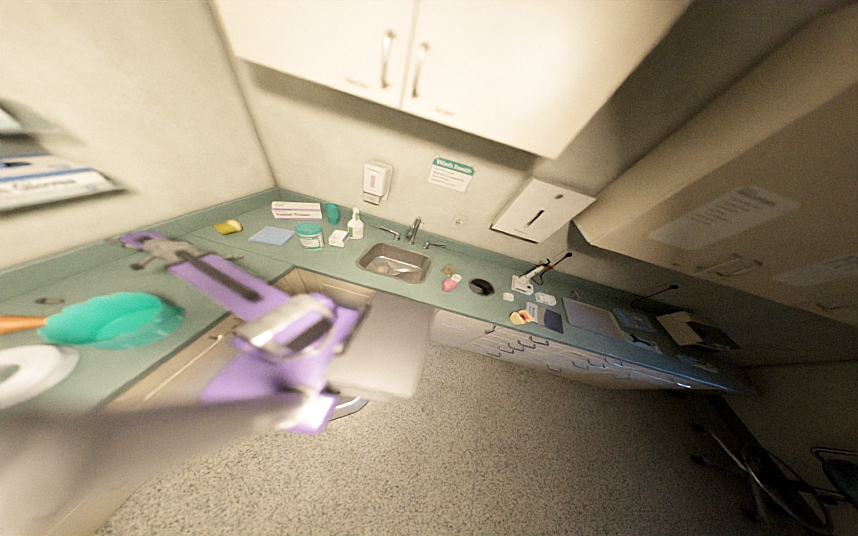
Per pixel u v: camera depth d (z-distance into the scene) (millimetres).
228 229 926
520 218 939
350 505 901
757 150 453
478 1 372
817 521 1255
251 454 941
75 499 77
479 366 1546
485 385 1449
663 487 1248
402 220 1236
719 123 536
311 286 1148
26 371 448
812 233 568
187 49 656
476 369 1522
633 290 1298
